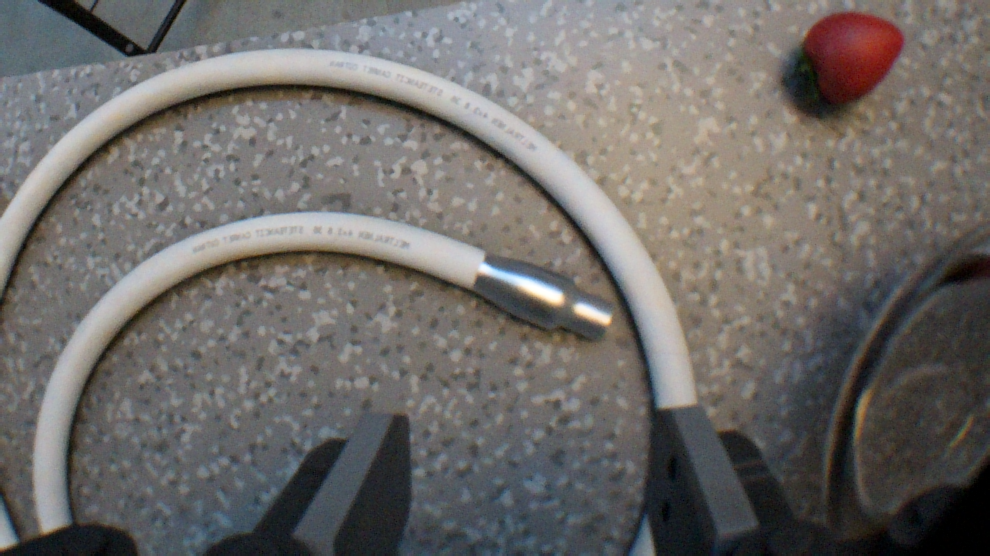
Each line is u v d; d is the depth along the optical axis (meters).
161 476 0.149
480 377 0.142
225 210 0.179
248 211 0.177
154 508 0.145
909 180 0.125
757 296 0.129
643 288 0.131
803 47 0.145
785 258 0.131
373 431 0.083
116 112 0.191
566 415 0.132
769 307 0.127
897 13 0.144
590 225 0.142
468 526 0.125
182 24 1.314
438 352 0.147
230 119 0.191
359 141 0.177
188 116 0.195
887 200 0.126
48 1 0.888
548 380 0.137
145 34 1.330
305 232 0.160
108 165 0.196
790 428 0.111
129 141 0.197
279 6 1.268
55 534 0.053
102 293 0.178
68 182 0.197
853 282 0.121
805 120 0.143
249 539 0.056
